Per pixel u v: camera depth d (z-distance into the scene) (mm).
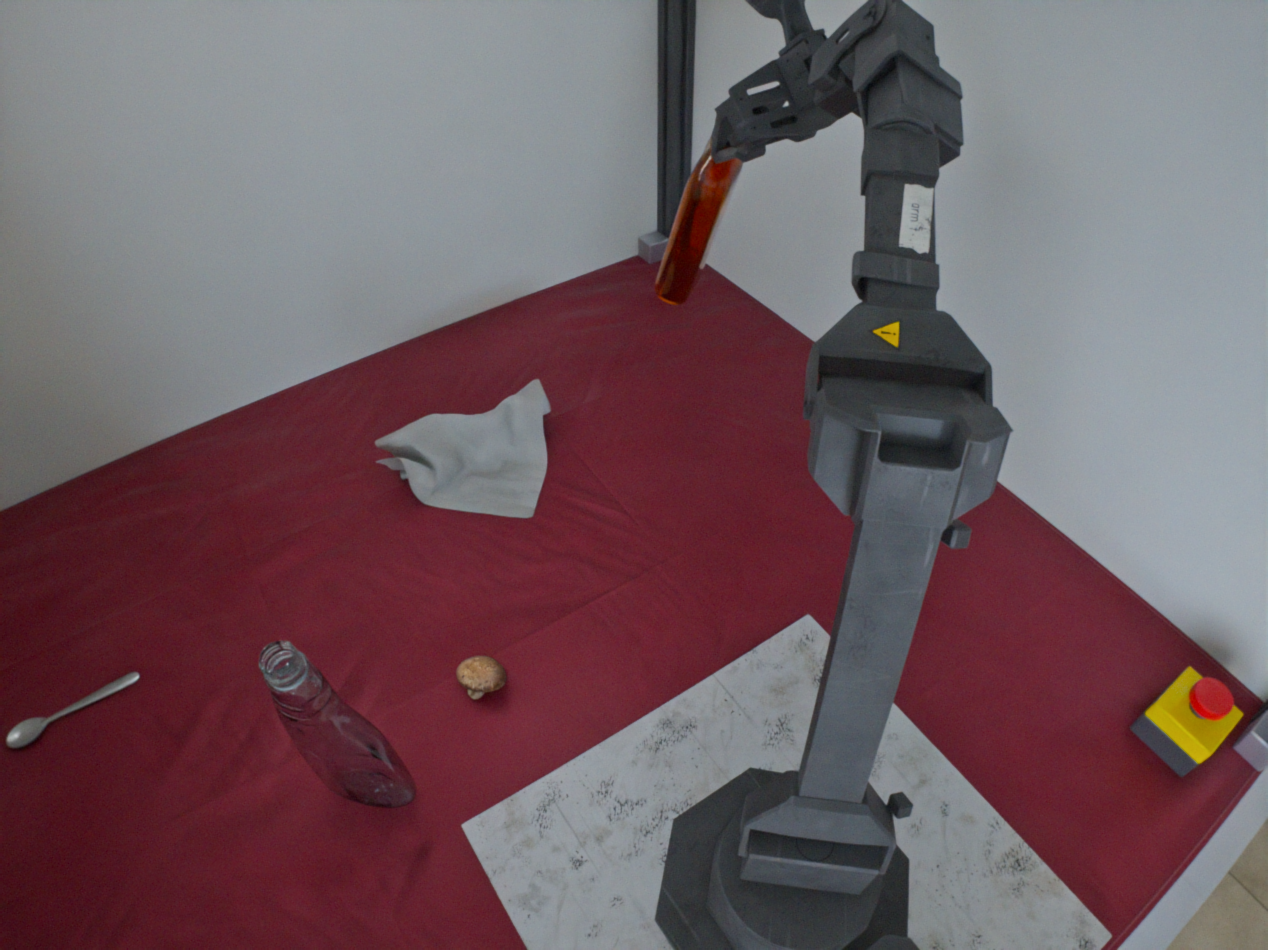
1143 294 655
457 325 1168
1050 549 839
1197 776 645
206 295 929
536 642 784
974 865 604
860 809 464
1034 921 568
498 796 674
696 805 646
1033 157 693
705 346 1111
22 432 890
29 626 805
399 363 1108
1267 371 579
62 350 862
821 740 446
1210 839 607
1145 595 783
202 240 884
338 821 659
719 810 642
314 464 971
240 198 879
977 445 367
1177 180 582
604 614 805
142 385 951
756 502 904
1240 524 653
